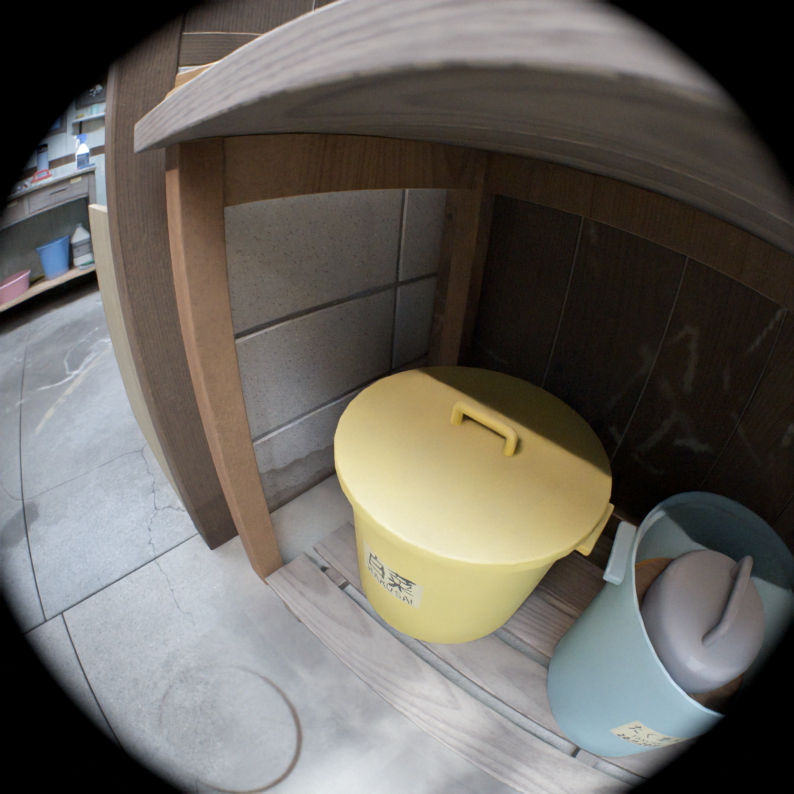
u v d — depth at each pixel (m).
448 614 0.468
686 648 0.285
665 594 0.351
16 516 0.598
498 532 0.374
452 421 0.508
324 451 0.826
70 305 1.689
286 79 0.103
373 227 0.648
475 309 0.765
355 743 0.424
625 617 0.327
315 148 0.368
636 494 0.695
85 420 0.933
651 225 0.453
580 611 0.595
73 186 1.353
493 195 0.637
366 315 0.741
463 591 0.422
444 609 0.459
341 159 0.401
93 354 1.248
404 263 0.752
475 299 0.749
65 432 0.876
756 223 0.192
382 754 0.412
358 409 0.523
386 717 0.467
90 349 1.279
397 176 0.476
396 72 0.080
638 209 0.456
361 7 0.072
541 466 0.456
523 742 0.401
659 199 0.426
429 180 0.523
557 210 0.602
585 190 0.500
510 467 0.451
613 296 0.598
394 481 0.422
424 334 0.914
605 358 0.653
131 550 0.638
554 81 0.064
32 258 1.611
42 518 0.625
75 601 0.500
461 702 0.464
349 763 0.394
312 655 0.545
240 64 0.115
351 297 0.695
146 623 0.521
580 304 0.648
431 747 0.426
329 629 0.555
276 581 0.615
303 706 0.467
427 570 0.411
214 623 0.559
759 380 0.452
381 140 0.425
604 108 0.075
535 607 0.606
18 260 1.521
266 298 0.557
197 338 0.365
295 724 0.438
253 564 0.630
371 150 0.423
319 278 0.616
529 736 0.409
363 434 0.480
